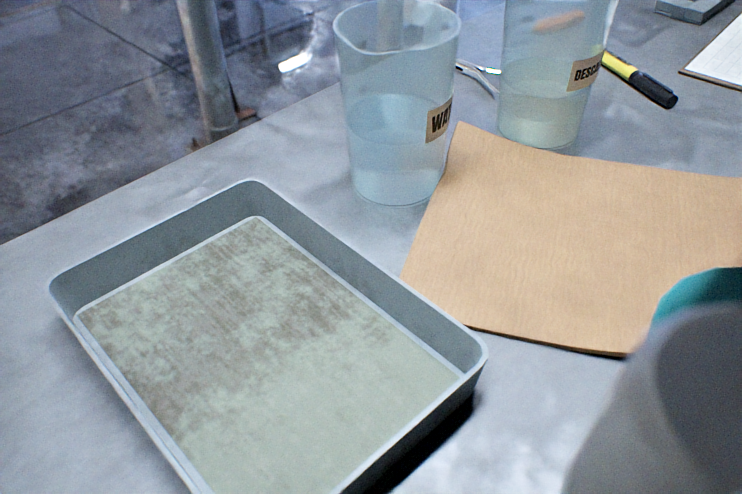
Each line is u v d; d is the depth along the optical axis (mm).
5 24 3043
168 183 536
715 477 108
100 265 424
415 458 343
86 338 406
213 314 419
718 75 648
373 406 363
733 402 119
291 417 359
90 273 421
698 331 132
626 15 777
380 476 331
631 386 125
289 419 358
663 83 648
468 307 419
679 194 504
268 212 485
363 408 362
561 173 529
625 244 462
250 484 330
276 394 371
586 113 607
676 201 498
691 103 617
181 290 436
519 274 441
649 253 454
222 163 557
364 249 469
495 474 335
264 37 2872
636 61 685
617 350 385
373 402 365
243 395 371
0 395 379
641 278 435
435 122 453
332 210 504
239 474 334
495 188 510
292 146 575
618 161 547
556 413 362
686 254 451
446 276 441
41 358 399
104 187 2040
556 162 540
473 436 352
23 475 340
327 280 440
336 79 2557
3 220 1925
